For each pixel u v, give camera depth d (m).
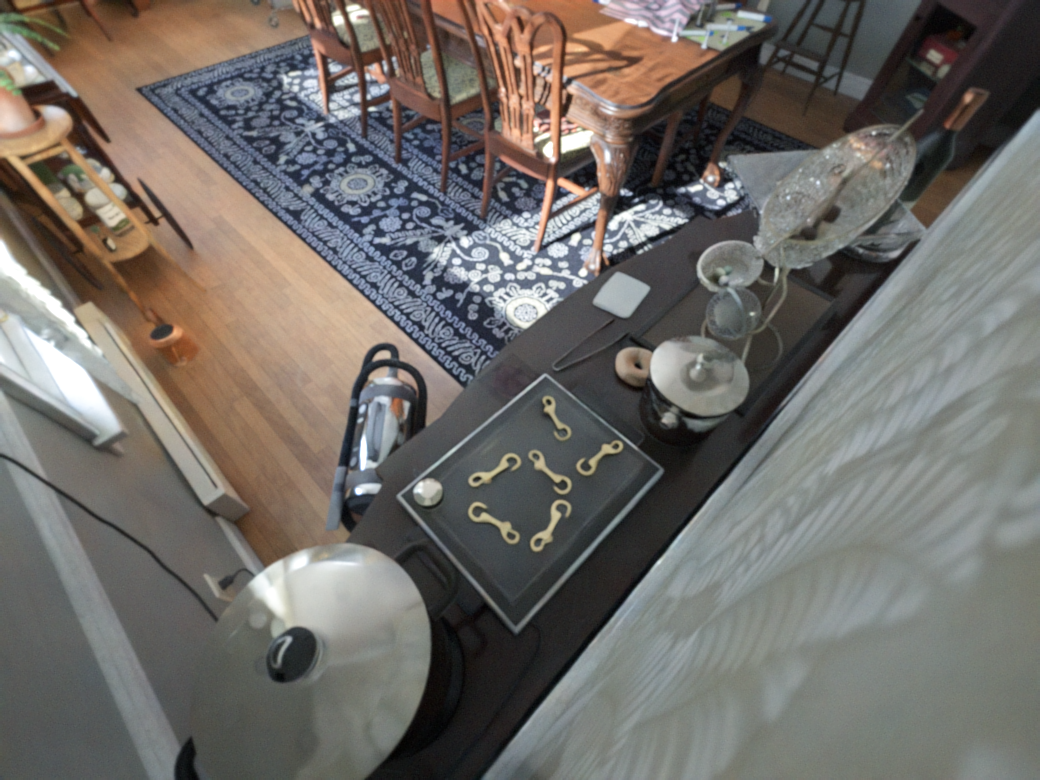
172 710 0.666
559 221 2.531
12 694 0.477
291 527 1.625
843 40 3.172
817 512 0.243
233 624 0.371
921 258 1.044
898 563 0.132
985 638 0.086
